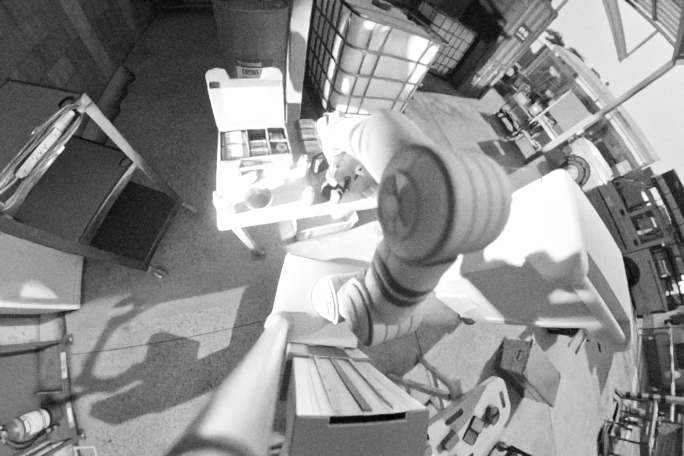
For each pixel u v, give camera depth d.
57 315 0.741
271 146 0.878
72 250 0.499
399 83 1.651
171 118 1.552
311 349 0.511
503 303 1.093
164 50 1.857
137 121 1.423
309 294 0.613
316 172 0.902
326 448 0.186
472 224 0.117
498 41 2.761
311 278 0.635
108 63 1.371
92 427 0.595
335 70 1.502
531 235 0.758
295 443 0.180
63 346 0.671
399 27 1.101
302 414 0.200
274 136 0.908
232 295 1.230
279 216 0.795
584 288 0.511
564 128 2.876
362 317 0.241
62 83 0.875
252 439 0.071
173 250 1.198
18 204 0.297
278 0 1.080
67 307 0.731
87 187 0.608
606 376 2.234
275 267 1.393
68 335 0.733
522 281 0.850
